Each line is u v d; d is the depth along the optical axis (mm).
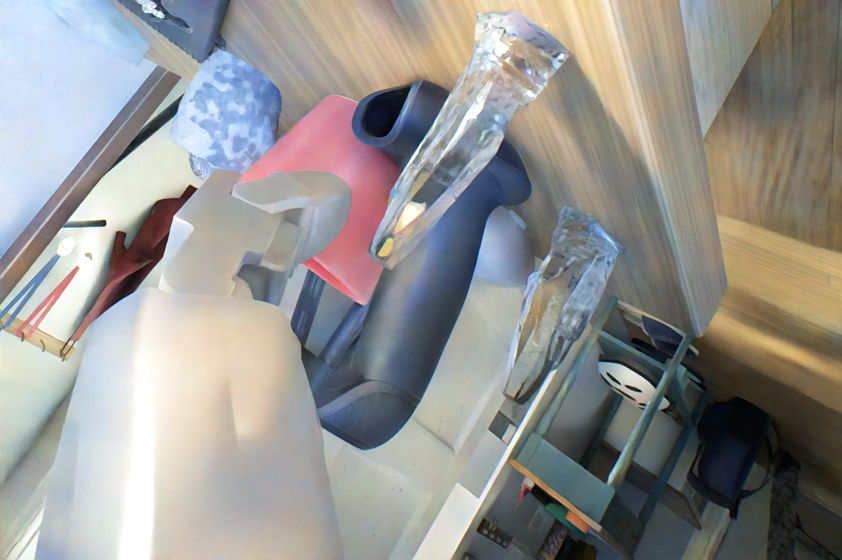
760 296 1973
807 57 1160
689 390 3138
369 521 1390
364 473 1308
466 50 280
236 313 121
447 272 304
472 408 1588
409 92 305
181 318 116
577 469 2487
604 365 2766
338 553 90
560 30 227
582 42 224
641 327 2833
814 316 1863
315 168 398
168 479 90
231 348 112
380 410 290
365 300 395
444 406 1473
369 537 1413
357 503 1327
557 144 296
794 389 2367
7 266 842
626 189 288
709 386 2952
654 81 235
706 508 3452
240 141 507
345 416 289
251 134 509
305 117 441
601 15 207
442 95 307
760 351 2293
